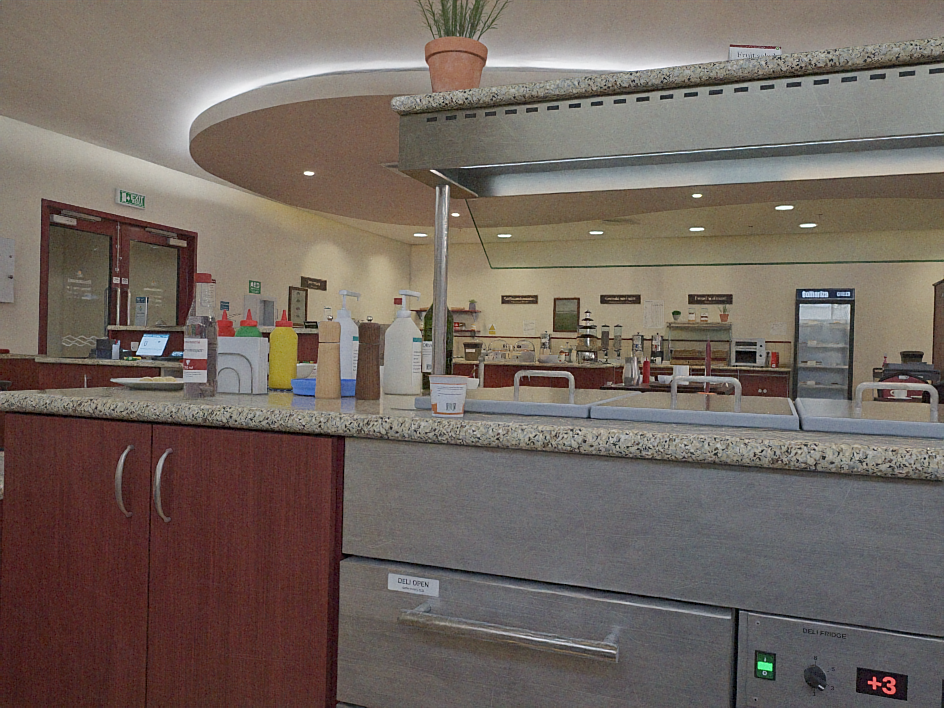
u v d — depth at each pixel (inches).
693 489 42.86
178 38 173.29
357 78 185.73
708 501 42.56
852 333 381.97
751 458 40.70
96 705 58.22
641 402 53.99
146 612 56.47
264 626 52.58
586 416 49.83
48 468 60.15
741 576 41.91
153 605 56.20
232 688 53.55
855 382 405.80
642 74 52.97
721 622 41.46
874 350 402.55
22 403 60.62
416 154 60.62
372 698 49.33
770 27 159.50
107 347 190.48
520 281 474.66
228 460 53.74
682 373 213.86
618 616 43.51
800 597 40.81
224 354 67.01
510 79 182.03
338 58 182.75
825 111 49.77
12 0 156.10
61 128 249.09
